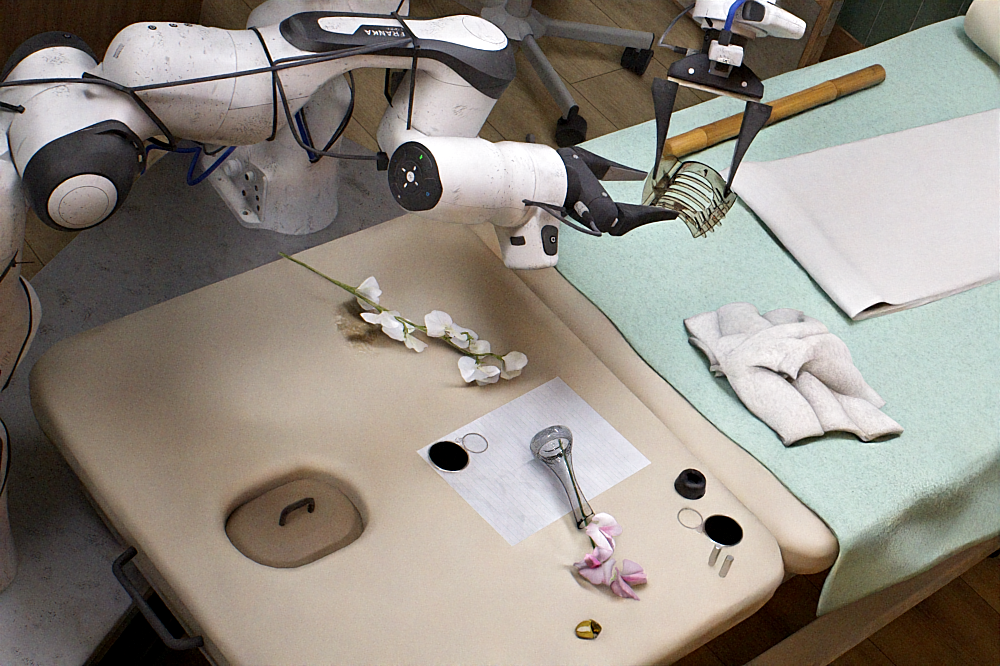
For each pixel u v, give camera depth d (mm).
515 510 2100
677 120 2753
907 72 3090
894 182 2831
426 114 1822
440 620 1947
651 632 2047
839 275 2580
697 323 2418
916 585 3000
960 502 2457
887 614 2936
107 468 1921
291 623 1869
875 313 2577
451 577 1995
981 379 2573
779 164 2757
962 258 2748
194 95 1625
